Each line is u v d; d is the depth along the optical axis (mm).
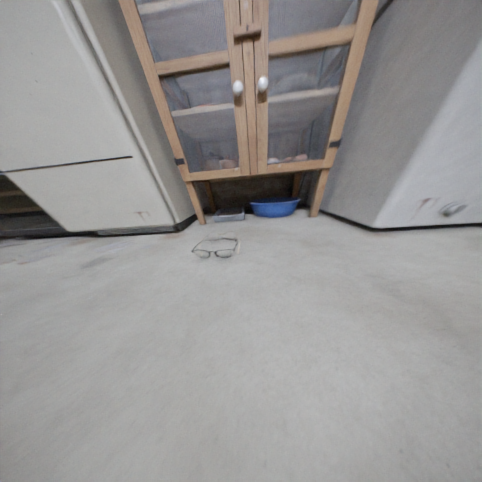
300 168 586
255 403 137
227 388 149
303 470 104
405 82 346
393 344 174
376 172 443
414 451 107
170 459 113
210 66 422
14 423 139
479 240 386
